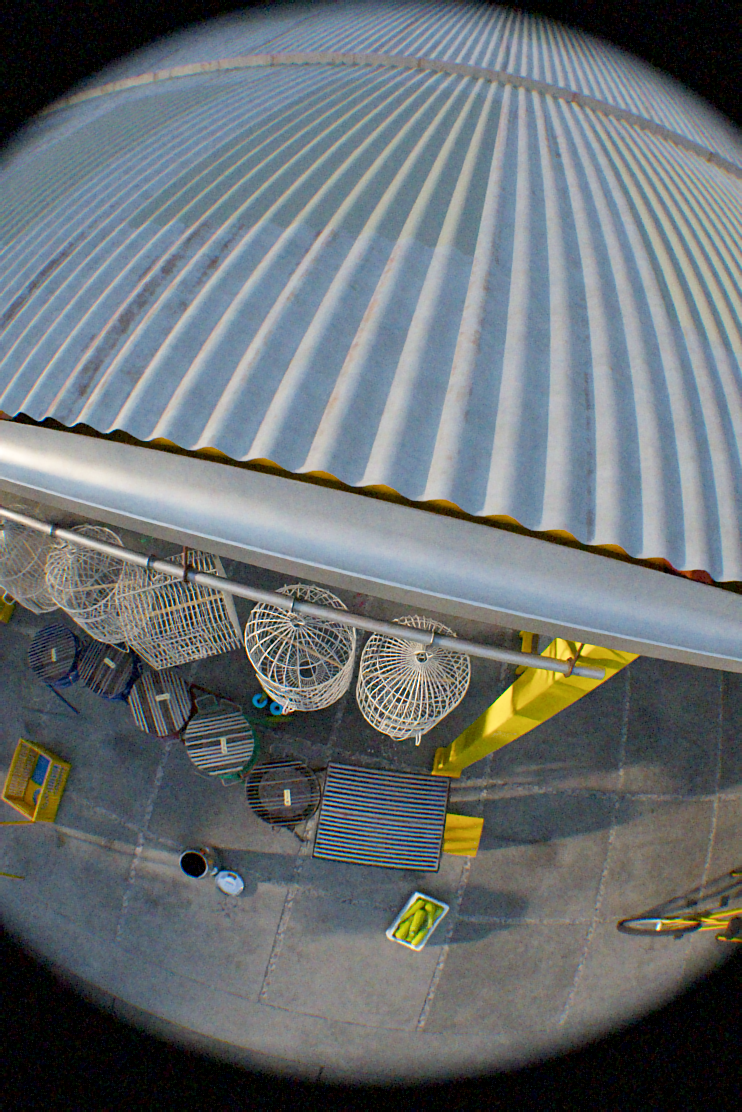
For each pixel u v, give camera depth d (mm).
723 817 2728
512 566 649
